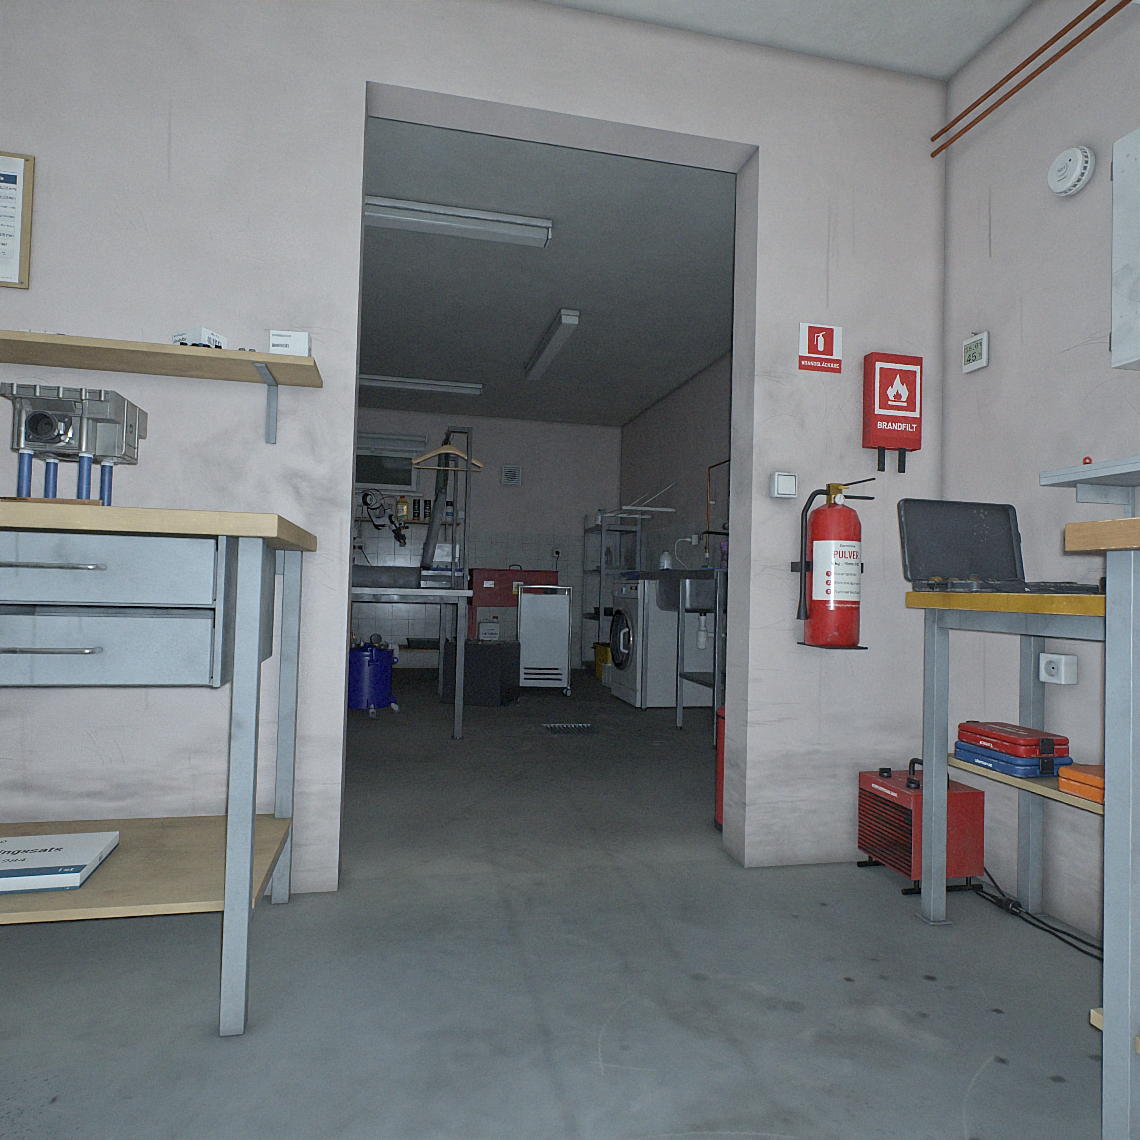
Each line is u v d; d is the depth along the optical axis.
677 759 3.513
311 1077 1.194
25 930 1.658
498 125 2.152
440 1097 1.156
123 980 1.465
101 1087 1.157
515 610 7.225
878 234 2.294
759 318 2.203
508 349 5.145
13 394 1.364
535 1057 1.260
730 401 5.021
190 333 1.738
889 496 2.284
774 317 2.213
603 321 4.555
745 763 2.172
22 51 1.802
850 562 2.072
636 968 1.566
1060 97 1.940
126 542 1.251
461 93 2.028
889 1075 1.239
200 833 1.705
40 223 1.802
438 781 3.005
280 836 1.700
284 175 1.925
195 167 1.880
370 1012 1.379
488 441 7.203
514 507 7.243
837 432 2.250
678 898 1.927
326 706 1.920
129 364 1.762
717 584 3.784
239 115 1.905
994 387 2.125
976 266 2.207
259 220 1.910
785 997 1.469
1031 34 2.038
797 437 2.221
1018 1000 1.481
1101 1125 1.134
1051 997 1.496
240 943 1.302
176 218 1.868
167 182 1.865
